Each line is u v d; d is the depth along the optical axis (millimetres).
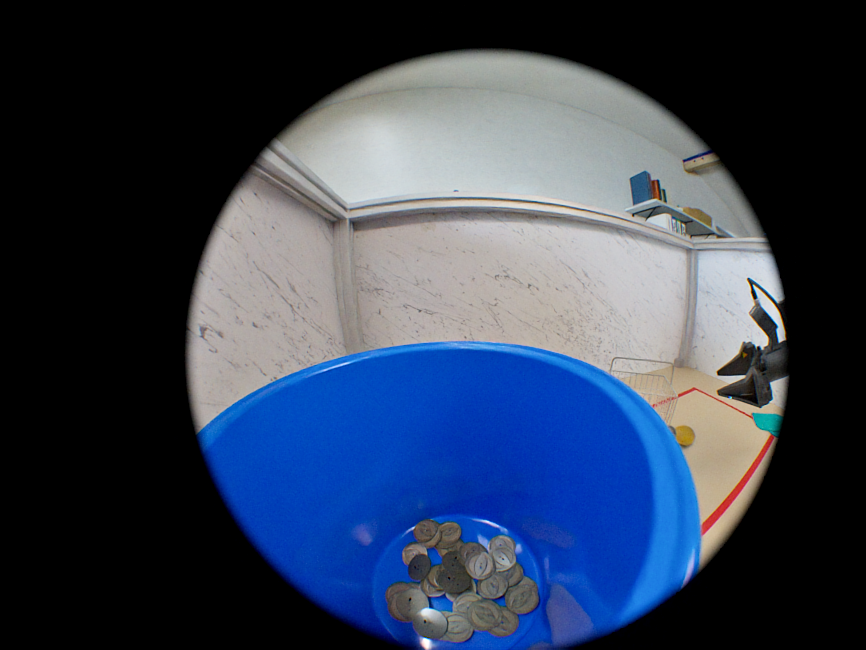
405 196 409
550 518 178
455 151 941
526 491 216
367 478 209
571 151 1036
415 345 228
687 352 750
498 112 889
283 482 114
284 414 133
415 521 260
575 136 1003
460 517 279
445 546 223
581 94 777
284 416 133
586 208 499
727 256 495
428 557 198
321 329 363
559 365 161
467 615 133
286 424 133
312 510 134
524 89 807
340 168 832
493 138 947
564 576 115
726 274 521
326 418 174
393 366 219
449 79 701
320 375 170
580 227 550
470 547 224
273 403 124
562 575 121
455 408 238
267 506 86
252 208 146
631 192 1115
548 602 122
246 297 166
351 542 166
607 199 1169
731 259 481
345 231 400
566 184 1102
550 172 1065
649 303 674
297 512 115
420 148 898
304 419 152
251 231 156
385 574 179
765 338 392
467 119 880
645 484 57
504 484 240
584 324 635
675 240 588
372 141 821
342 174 848
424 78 661
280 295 236
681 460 51
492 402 223
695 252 631
